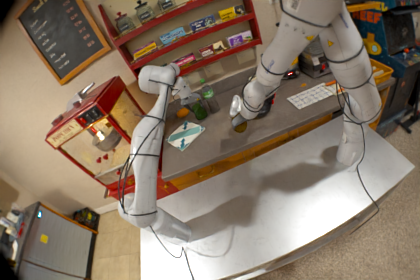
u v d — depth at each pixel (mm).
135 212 412
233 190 731
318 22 208
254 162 798
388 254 810
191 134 1031
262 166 768
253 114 616
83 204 1834
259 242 545
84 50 842
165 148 1040
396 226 906
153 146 463
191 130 1060
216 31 993
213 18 864
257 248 532
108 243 1649
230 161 938
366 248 918
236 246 559
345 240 1027
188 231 633
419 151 1167
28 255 834
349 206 511
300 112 871
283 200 625
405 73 809
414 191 988
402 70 803
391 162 540
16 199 1233
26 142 1085
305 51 1025
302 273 988
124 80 1060
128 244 1581
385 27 794
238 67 1200
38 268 856
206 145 935
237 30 1014
